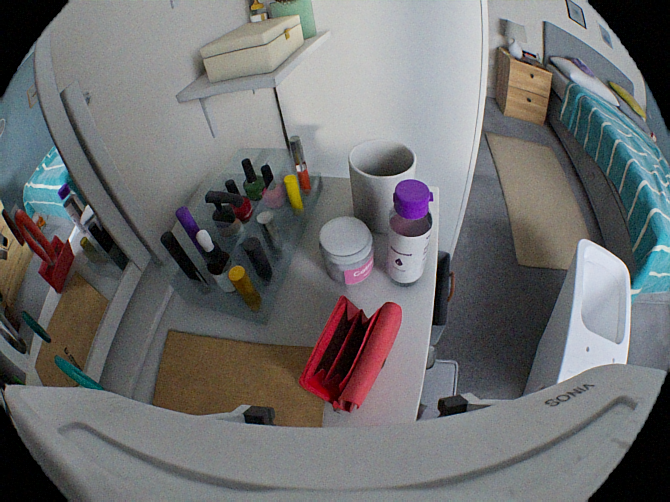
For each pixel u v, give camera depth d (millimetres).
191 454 52
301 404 303
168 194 498
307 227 455
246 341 360
